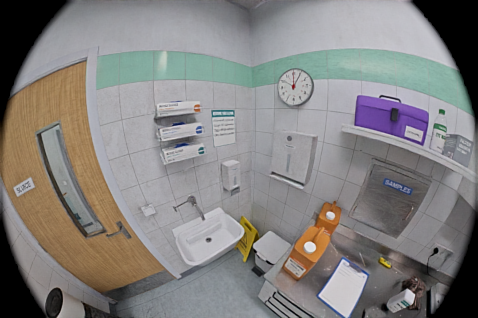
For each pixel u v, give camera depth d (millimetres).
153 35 356
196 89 673
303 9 333
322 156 692
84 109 287
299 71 579
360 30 202
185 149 644
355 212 554
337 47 361
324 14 276
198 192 937
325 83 519
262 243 1119
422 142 137
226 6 472
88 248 387
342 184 623
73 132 273
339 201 657
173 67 525
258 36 681
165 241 841
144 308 596
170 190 777
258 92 914
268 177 1126
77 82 197
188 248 825
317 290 373
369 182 464
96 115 343
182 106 553
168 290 884
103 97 339
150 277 801
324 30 349
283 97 739
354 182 557
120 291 558
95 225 1430
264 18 551
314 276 448
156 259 822
